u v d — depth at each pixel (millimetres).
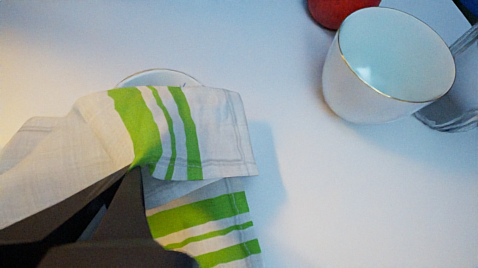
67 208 84
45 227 74
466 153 218
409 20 188
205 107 169
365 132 215
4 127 181
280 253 168
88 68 209
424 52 191
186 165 139
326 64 186
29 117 186
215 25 245
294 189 187
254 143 199
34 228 73
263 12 260
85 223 87
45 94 195
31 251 66
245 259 163
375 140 213
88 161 153
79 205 86
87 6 236
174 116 148
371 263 172
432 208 194
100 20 231
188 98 165
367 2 218
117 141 135
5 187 149
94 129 140
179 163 136
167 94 158
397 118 176
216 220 169
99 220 94
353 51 215
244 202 175
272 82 225
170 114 146
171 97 158
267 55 237
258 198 182
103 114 141
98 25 229
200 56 228
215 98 175
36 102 192
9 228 73
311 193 188
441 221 191
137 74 182
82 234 85
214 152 156
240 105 182
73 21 227
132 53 220
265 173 190
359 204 189
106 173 153
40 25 221
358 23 193
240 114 180
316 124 213
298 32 254
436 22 286
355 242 177
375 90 153
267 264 165
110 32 227
